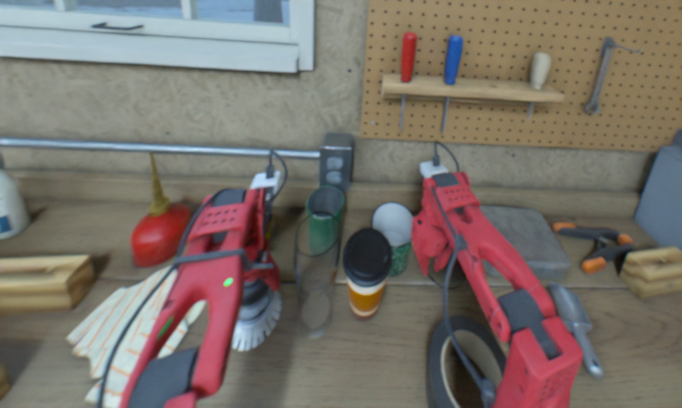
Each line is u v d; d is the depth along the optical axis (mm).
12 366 340
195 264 232
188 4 564
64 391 324
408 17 495
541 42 516
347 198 590
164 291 422
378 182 612
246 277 305
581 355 191
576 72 534
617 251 527
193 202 579
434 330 406
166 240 461
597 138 574
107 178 561
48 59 516
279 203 587
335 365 363
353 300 399
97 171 580
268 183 367
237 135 570
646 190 603
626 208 624
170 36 580
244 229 263
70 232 503
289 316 409
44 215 531
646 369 382
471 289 463
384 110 540
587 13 505
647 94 552
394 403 335
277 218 563
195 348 183
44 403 315
